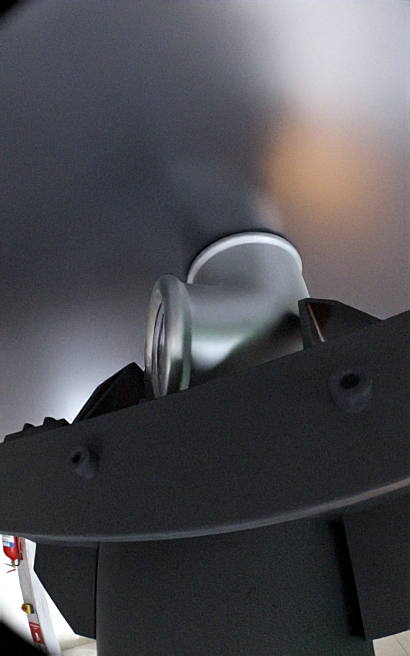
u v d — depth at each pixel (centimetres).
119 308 14.7
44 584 6.0
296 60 8.1
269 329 10.6
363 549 5.1
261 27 7.1
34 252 11.1
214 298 10.3
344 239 14.3
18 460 5.1
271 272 12.0
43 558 6.7
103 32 6.2
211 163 10.4
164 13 6.2
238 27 7.0
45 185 9.3
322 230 13.7
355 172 11.7
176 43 7.1
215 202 11.7
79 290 13.2
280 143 10.3
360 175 11.9
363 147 10.9
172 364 8.9
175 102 8.5
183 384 9.1
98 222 11.1
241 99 8.9
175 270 13.7
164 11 6.2
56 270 12.1
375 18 7.1
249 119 9.5
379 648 198.6
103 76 7.2
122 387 11.0
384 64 8.4
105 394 10.2
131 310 14.9
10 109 6.9
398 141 10.9
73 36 5.9
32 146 8.1
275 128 9.9
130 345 16.9
